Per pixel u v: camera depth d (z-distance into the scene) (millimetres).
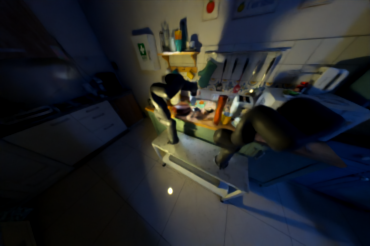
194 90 714
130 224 897
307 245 773
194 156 779
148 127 2095
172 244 796
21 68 1022
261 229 849
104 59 1631
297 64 695
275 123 246
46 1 1042
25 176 994
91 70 1525
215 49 865
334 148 668
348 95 617
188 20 828
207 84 1066
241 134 326
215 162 721
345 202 982
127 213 961
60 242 822
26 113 1034
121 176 1258
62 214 968
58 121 1064
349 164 691
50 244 814
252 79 881
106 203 1031
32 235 824
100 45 1541
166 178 1222
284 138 231
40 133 978
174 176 1239
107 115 1507
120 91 1670
